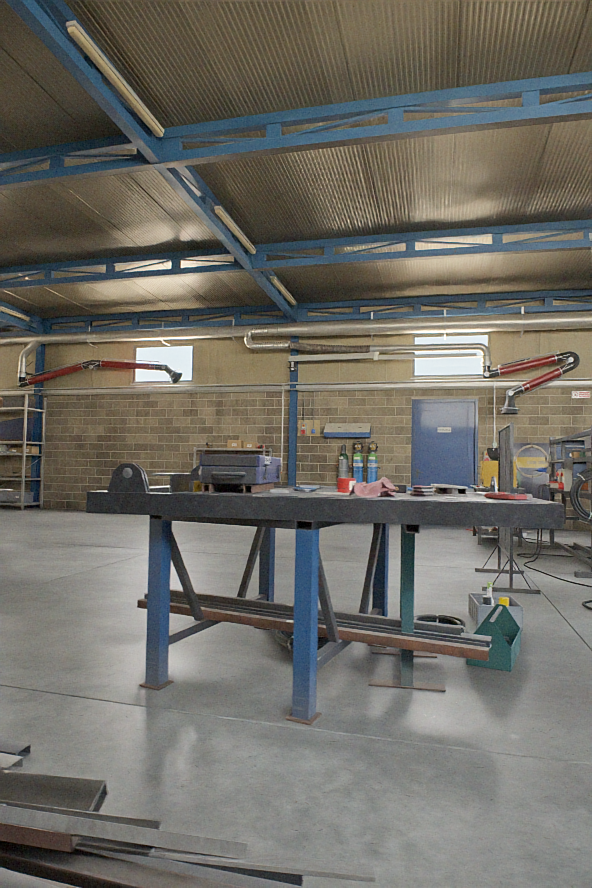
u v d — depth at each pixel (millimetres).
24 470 12757
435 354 11068
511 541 5047
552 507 2276
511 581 5030
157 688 2691
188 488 2821
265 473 2719
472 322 10867
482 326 10845
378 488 2505
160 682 2730
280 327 11690
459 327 10955
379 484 2517
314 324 11647
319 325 11613
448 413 11400
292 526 2453
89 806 1250
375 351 11335
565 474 6692
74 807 1248
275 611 3186
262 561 3807
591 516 5683
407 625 2794
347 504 2414
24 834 1144
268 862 1146
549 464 8015
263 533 3749
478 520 2322
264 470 2750
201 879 1137
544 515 2280
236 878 1418
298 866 1136
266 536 3803
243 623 3041
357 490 2529
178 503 2539
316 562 2456
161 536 2745
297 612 2424
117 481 2598
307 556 2417
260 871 1414
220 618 3102
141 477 2579
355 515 2406
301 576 2424
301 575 2424
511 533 5050
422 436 11504
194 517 2669
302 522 2508
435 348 11034
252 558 3626
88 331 13069
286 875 1402
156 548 2754
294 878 1400
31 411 13533
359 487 2536
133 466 2588
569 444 11033
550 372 10502
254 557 3636
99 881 1146
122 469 2597
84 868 1162
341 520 2415
